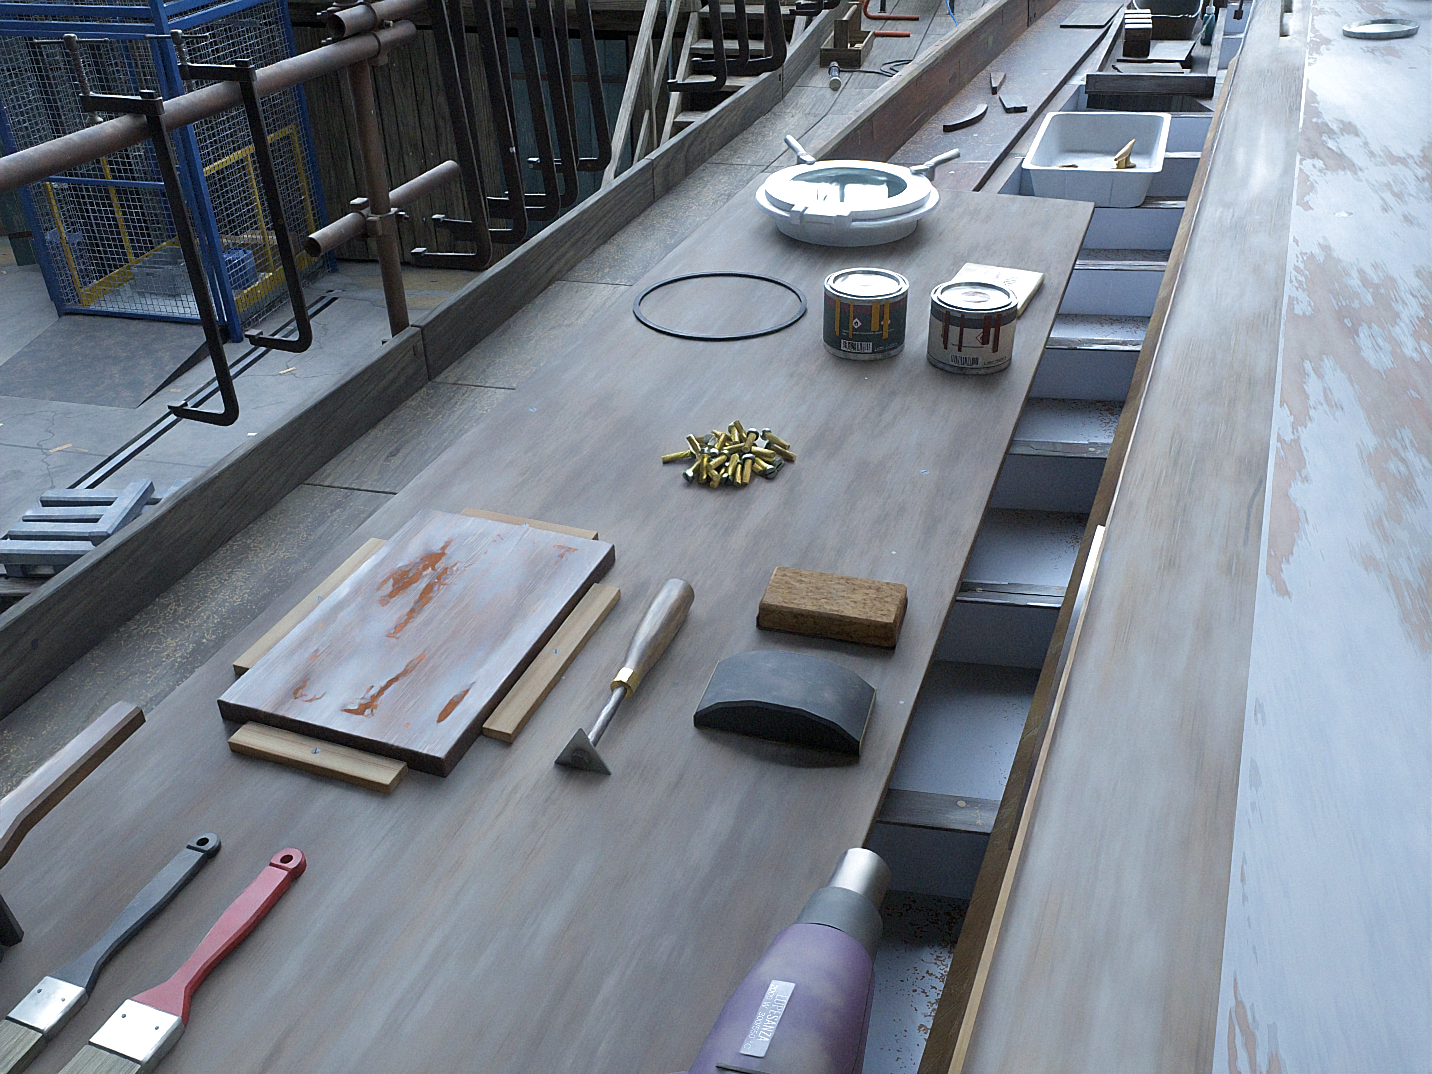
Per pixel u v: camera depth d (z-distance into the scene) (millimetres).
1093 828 442
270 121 9739
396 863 838
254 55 8927
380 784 890
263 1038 726
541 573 1091
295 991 753
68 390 8450
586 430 1358
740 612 1070
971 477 1256
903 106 2816
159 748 939
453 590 1072
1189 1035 366
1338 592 541
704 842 848
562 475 1276
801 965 680
